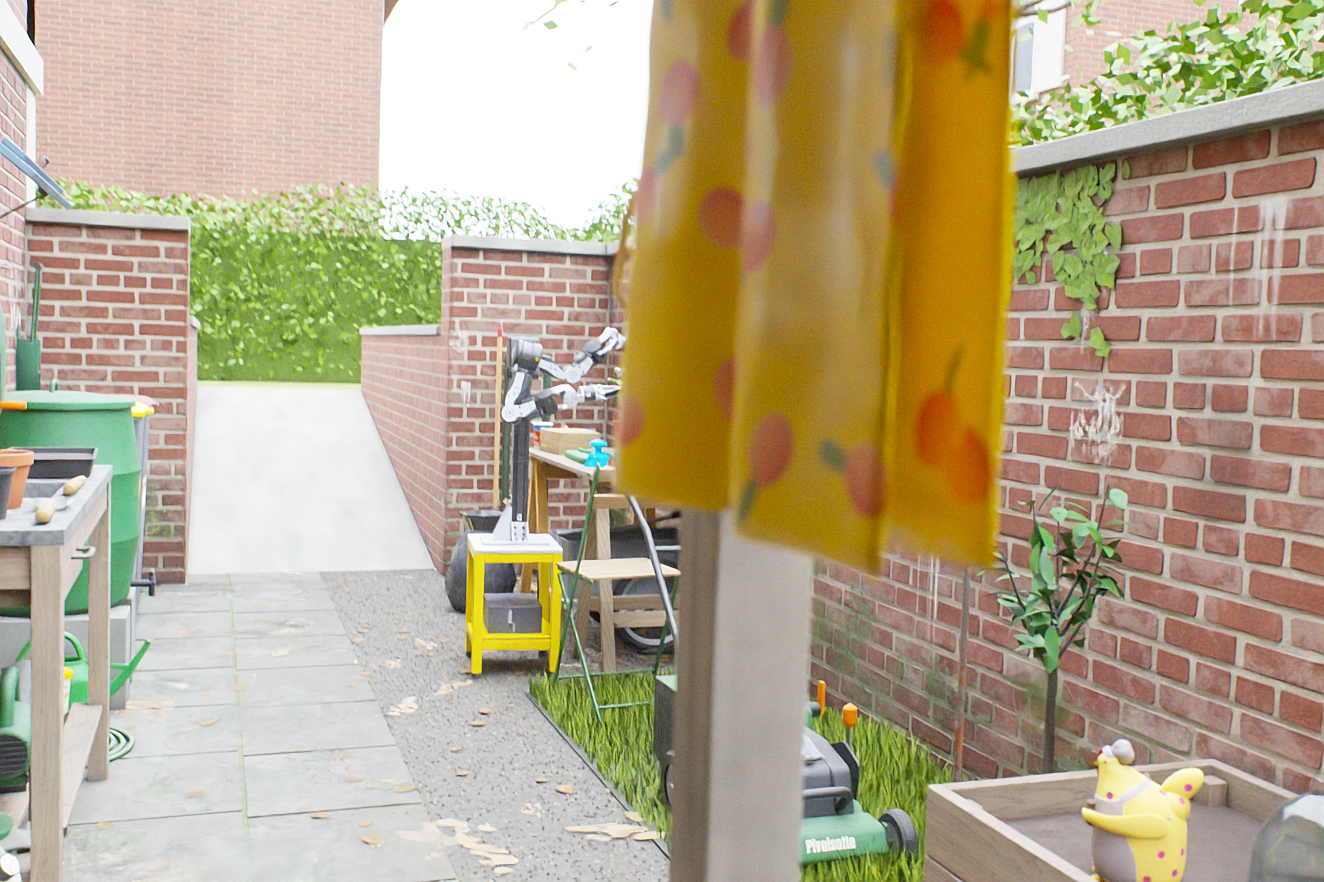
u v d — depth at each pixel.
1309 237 2.454
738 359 0.696
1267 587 2.542
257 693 4.327
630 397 0.842
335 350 11.620
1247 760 2.586
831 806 3.004
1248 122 2.555
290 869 2.905
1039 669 3.237
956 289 0.625
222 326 11.284
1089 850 2.300
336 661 4.793
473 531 5.746
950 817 2.344
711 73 0.784
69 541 2.466
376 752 3.749
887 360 0.583
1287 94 2.463
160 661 4.704
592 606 4.899
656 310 0.819
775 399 0.664
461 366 6.542
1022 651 3.306
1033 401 3.279
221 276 11.252
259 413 9.348
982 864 2.246
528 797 3.429
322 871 2.899
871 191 0.601
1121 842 2.121
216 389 9.871
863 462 0.599
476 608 4.591
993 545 0.611
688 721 0.988
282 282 11.425
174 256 6.052
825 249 0.639
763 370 0.673
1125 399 2.945
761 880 0.970
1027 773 3.286
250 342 11.372
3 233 5.211
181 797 3.333
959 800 2.343
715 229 0.786
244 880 2.837
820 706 3.364
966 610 2.424
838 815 3.014
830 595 4.330
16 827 2.562
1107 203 3.012
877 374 0.591
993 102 0.606
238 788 3.414
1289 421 2.500
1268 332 2.548
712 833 0.953
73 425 4.010
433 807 3.324
